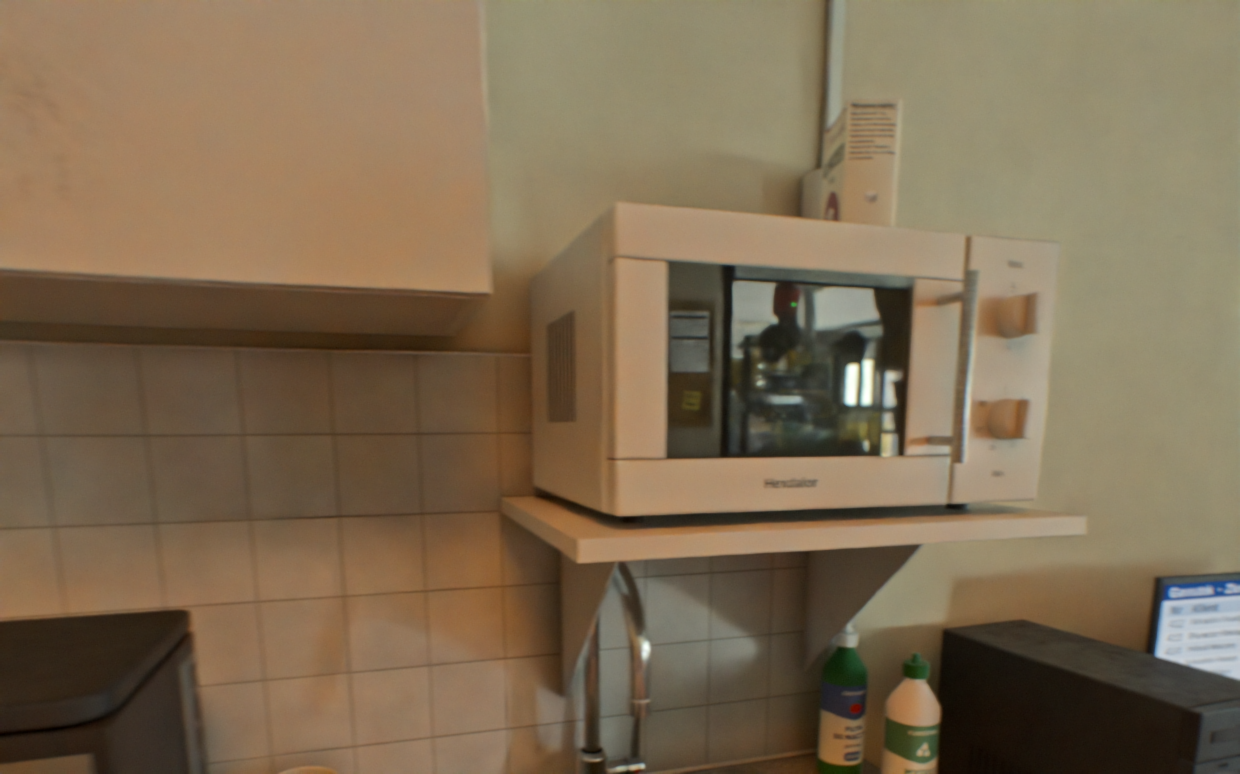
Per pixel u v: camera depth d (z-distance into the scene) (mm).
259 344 876
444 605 982
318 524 920
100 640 630
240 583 904
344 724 969
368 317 762
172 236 562
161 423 852
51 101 529
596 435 686
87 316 752
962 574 1236
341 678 959
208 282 581
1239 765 860
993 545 1246
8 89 521
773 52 998
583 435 728
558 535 676
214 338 862
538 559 1009
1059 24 1118
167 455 859
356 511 930
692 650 1100
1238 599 1149
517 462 979
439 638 987
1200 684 915
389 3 578
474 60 602
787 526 687
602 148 954
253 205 574
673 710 1108
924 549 1205
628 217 604
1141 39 1164
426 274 618
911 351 703
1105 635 1356
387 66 585
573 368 749
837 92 1021
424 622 978
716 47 975
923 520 730
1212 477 1368
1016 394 746
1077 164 1169
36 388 812
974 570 1242
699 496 663
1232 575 1138
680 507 659
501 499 975
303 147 577
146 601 878
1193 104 1213
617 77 945
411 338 925
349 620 950
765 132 1013
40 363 809
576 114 938
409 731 996
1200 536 1384
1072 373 1234
